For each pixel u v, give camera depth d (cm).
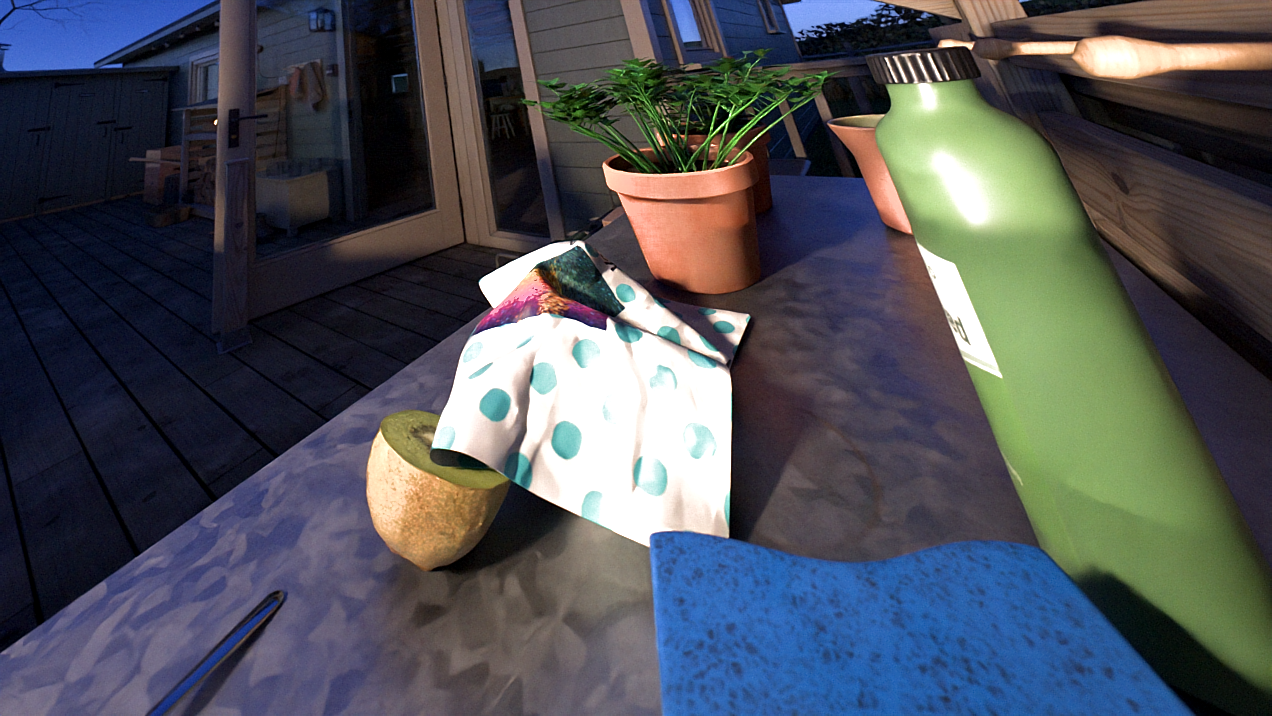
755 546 11.8
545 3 223.4
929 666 9.2
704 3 280.3
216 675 13.7
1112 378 12.4
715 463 17.1
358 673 13.4
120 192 495.8
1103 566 12.1
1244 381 20.1
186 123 403.0
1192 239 25.3
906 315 27.6
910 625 9.8
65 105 485.0
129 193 502.7
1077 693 8.6
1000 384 13.9
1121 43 13.0
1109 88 36.1
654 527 15.6
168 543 18.1
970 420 19.7
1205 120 26.3
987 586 10.4
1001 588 10.3
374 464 17.2
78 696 13.6
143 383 139.7
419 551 15.3
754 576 11.1
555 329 20.7
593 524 17.0
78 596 78.2
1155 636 11.4
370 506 16.5
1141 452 11.9
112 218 392.9
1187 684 11.1
